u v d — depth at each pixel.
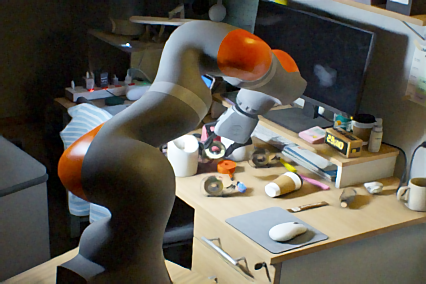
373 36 2.227
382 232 2.122
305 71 2.482
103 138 1.557
